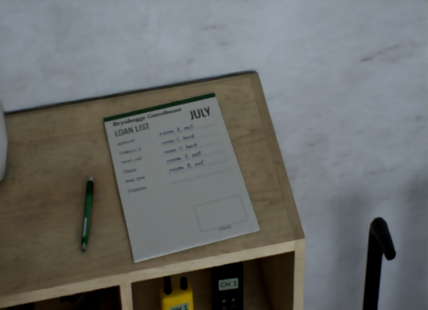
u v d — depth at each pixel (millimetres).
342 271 2232
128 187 1708
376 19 1913
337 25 1902
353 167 2086
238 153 1762
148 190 1702
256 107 1839
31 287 1576
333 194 2113
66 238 1642
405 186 2142
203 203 1679
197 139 1781
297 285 1679
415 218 2195
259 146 1772
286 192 1698
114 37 1820
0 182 1729
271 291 1905
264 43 1890
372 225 1989
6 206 1692
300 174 2068
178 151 1762
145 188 1705
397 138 2071
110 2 1783
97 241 1636
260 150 1765
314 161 2058
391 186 2134
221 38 1866
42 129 1814
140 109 1843
